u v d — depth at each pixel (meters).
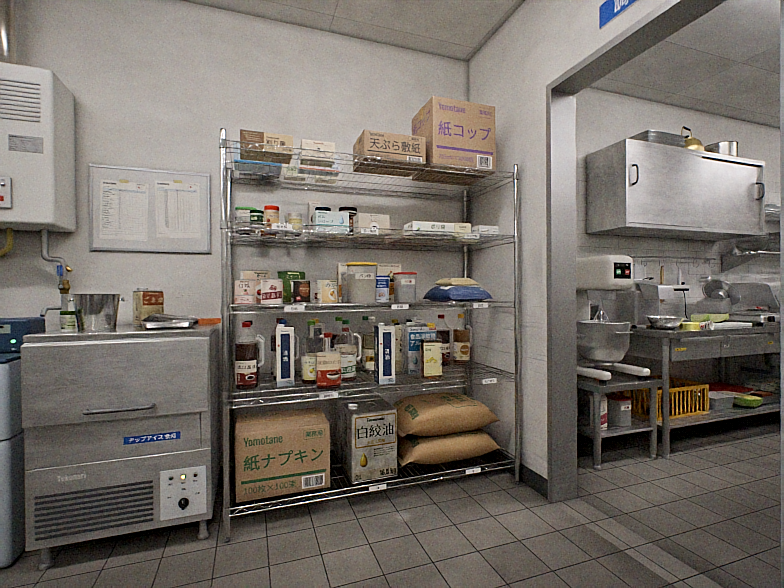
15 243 1.923
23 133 1.733
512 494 2.095
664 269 3.381
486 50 2.531
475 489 2.152
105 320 1.729
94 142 2.028
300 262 2.373
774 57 2.717
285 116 2.341
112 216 2.045
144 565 1.562
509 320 2.332
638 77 2.956
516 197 2.190
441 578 1.479
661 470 2.366
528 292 2.170
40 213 1.753
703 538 1.708
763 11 2.271
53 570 1.537
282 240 2.326
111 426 1.581
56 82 1.804
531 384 2.154
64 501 1.531
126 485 1.596
